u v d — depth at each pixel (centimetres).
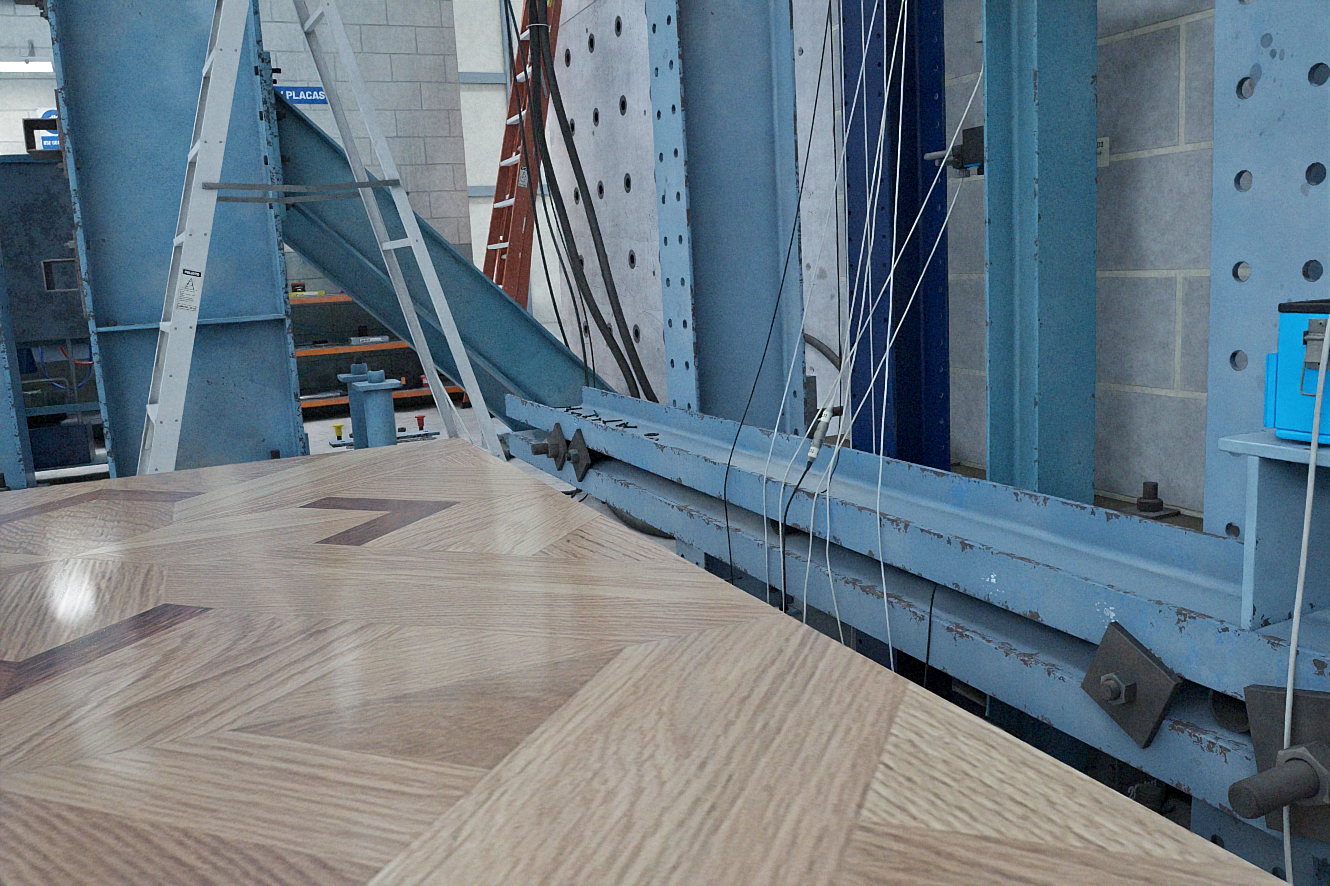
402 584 80.3
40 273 514.8
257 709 57.7
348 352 769.3
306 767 50.4
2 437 489.7
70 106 356.4
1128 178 175.4
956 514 161.9
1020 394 166.0
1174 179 167.1
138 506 115.5
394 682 60.6
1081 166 152.7
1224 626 93.1
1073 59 149.5
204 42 372.5
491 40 1861.1
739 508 198.2
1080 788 44.3
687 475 196.3
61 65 343.3
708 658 61.7
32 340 517.1
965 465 223.5
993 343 163.4
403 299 398.4
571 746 51.2
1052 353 154.9
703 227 251.6
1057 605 112.1
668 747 50.5
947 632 130.1
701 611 70.2
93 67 358.9
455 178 785.7
